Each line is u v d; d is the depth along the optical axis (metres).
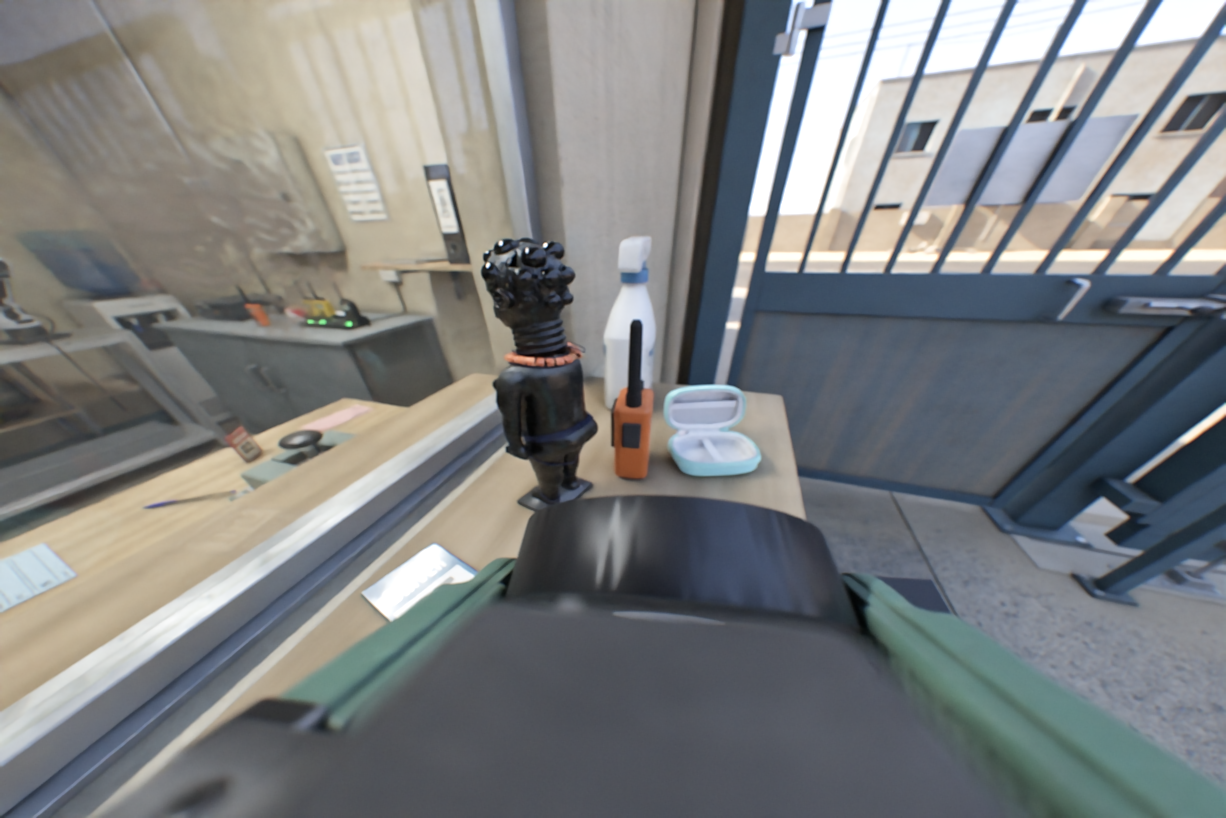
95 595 0.255
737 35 0.903
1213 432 0.969
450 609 0.081
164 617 0.233
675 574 0.067
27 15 1.342
